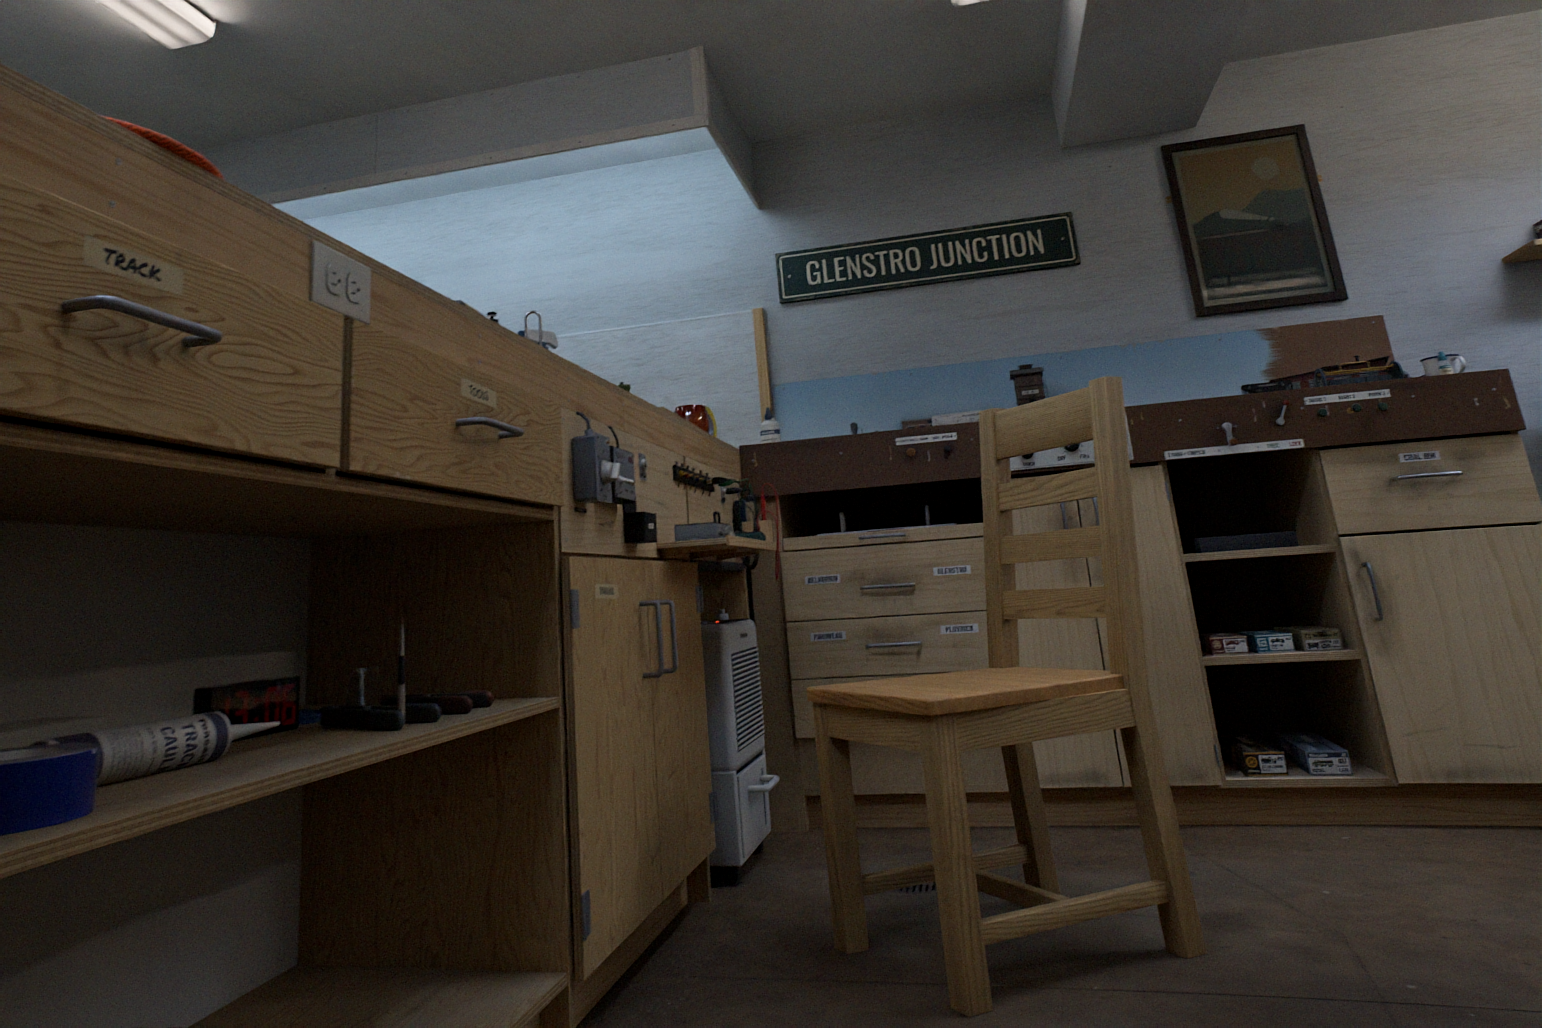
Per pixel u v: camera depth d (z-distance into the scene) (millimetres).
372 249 4416
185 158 957
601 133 3335
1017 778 2120
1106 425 2026
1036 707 1778
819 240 3887
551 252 4179
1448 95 3422
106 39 3057
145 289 867
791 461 3080
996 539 2258
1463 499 2610
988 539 2281
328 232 4501
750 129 3947
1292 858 2293
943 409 3597
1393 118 3450
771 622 3010
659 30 3216
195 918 1441
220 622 1569
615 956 1818
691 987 1760
